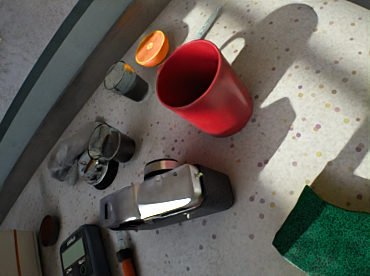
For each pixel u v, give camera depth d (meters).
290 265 0.199
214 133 0.270
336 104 0.219
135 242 0.315
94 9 0.410
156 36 0.388
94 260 0.313
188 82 0.279
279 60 0.271
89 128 0.451
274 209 0.224
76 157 0.464
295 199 0.216
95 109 0.496
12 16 0.345
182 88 0.276
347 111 0.211
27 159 0.557
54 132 0.544
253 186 0.244
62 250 0.363
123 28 0.451
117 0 0.419
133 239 0.319
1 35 0.355
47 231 0.443
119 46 0.475
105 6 0.416
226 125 0.251
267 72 0.276
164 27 0.438
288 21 0.280
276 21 0.291
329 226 0.171
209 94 0.199
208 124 0.242
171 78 0.258
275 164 0.238
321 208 0.179
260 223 0.228
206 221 0.263
